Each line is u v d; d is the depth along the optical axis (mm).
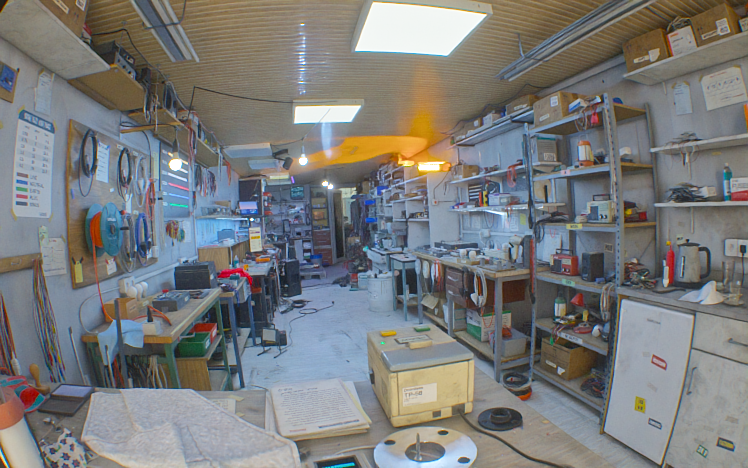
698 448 1047
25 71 895
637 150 2007
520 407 645
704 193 1406
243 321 4196
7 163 872
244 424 618
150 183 2381
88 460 400
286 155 5784
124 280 1916
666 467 1239
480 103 3409
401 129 4487
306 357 3597
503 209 3403
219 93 2472
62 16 810
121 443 472
